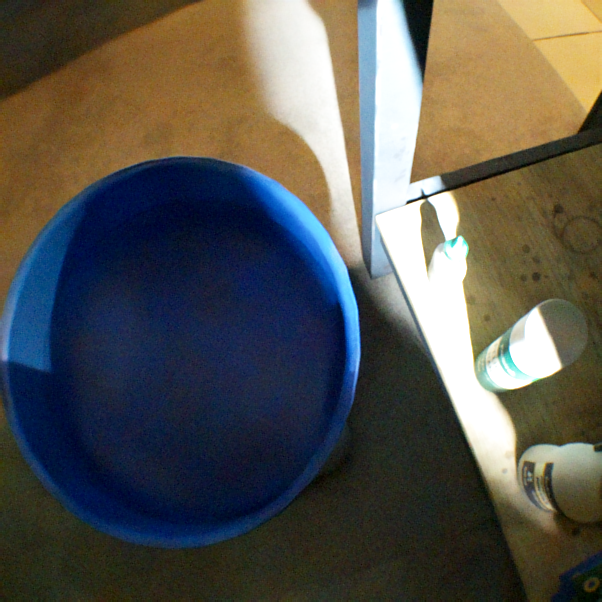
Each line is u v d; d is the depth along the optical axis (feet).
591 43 3.408
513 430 1.600
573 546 1.409
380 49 1.084
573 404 1.622
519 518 1.473
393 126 1.409
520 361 1.208
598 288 1.787
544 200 1.938
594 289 1.786
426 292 1.804
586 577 1.215
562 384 1.653
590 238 1.869
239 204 1.781
